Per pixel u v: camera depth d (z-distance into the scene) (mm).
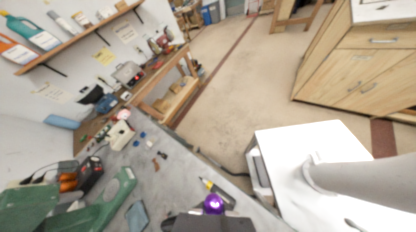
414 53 499
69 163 692
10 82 702
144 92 1076
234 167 1092
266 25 2594
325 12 2059
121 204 410
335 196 279
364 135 862
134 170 489
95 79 1085
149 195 398
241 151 1156
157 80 1151
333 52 679
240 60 2112
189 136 1509
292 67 1555
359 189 186
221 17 4096
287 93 1346
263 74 1680
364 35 547
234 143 1233
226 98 1667
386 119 864
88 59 989
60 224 293
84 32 790
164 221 300
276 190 335
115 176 455
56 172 604
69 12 802
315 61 911
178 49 1253
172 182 397
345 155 320
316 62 876
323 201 285
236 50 2388
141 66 1285
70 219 317
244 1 3459
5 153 524
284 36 2068
